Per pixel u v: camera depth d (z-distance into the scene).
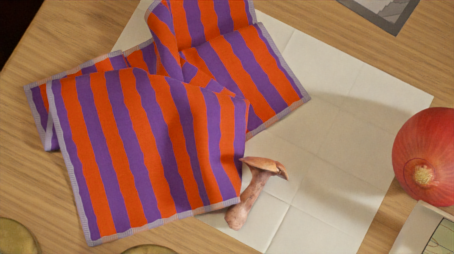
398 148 0.706
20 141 0.765
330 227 0.744
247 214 0.736
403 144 0.701
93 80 0.753
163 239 0.744
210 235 0.744
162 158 0.747
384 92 0.771
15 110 0.771
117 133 0.745
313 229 0.744
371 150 0.759
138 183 0.749
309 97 0.769
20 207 0.752
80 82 0.756
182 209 0.747
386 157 0.758
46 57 0.782
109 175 0.751
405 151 0.698
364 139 0.761
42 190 0.755
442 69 0.775
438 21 0.786
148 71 0.775
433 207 0.693
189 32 0.784
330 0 0.791
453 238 0.725
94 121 0.750
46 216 0.750
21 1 0.913
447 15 0.787
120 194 0.751
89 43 0.785
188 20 0.787
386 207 0.748
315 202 0.749
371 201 0.749
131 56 0.780
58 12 0.792
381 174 0.754
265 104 0.766
